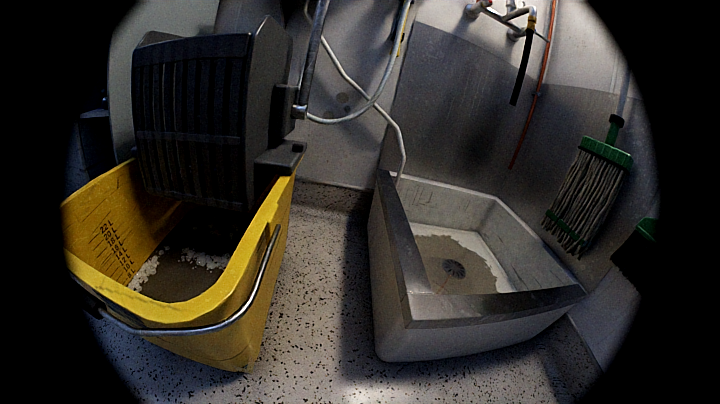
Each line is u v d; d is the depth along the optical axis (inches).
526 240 23.16
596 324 10.26
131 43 7.69
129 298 3.16
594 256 13.20
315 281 22.14
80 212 4.90
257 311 10.07
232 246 15.96
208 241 15.49
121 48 6.90
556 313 13.33
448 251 28.37
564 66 17.27
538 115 23.92
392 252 15.91
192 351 6.36
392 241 16.49
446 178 31.58
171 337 5.29
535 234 22.86
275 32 8.99
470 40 21.13
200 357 7.08
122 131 10.65
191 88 7.69
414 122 27.27
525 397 10.84
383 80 21.76
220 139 9.35
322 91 25.24
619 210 10.79
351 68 23.80
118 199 8.31
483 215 33.05
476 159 29.91
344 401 11.47
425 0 18.63
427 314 10.24
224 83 7.99
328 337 16.54
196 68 7.26
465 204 31.91
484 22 19.41
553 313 13.08
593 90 13.22
